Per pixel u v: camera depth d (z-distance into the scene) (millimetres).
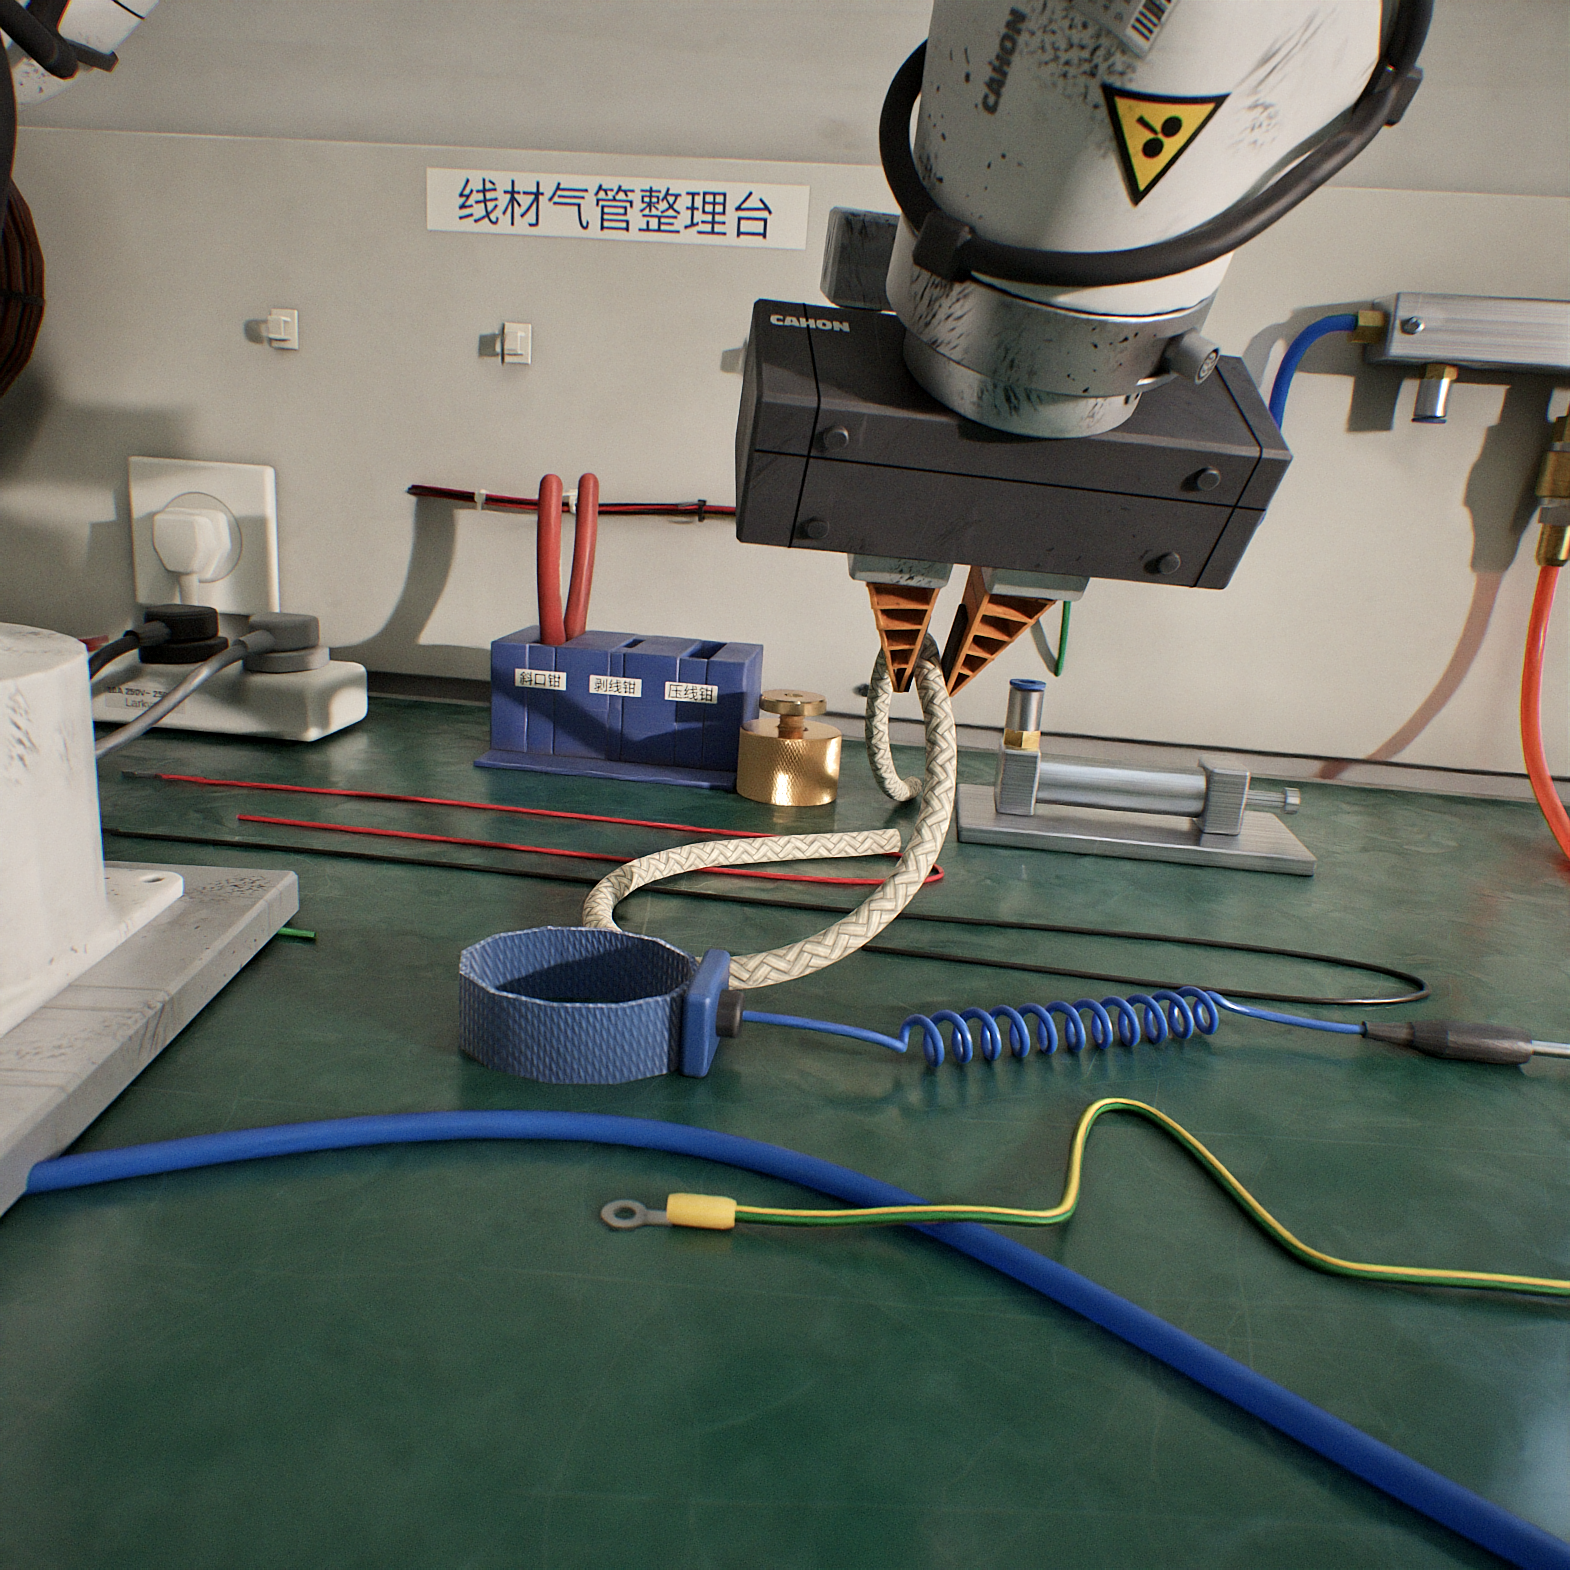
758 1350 217
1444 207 612
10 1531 173
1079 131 252
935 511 333
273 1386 202
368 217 674
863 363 324
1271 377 640
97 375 713
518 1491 185
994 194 268
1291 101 261
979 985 377
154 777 532
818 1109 299
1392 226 616
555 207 661
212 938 335
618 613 711
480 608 720
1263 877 500
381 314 686
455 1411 199
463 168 662
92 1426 191
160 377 709
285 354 698
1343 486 649
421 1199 253
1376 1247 259
